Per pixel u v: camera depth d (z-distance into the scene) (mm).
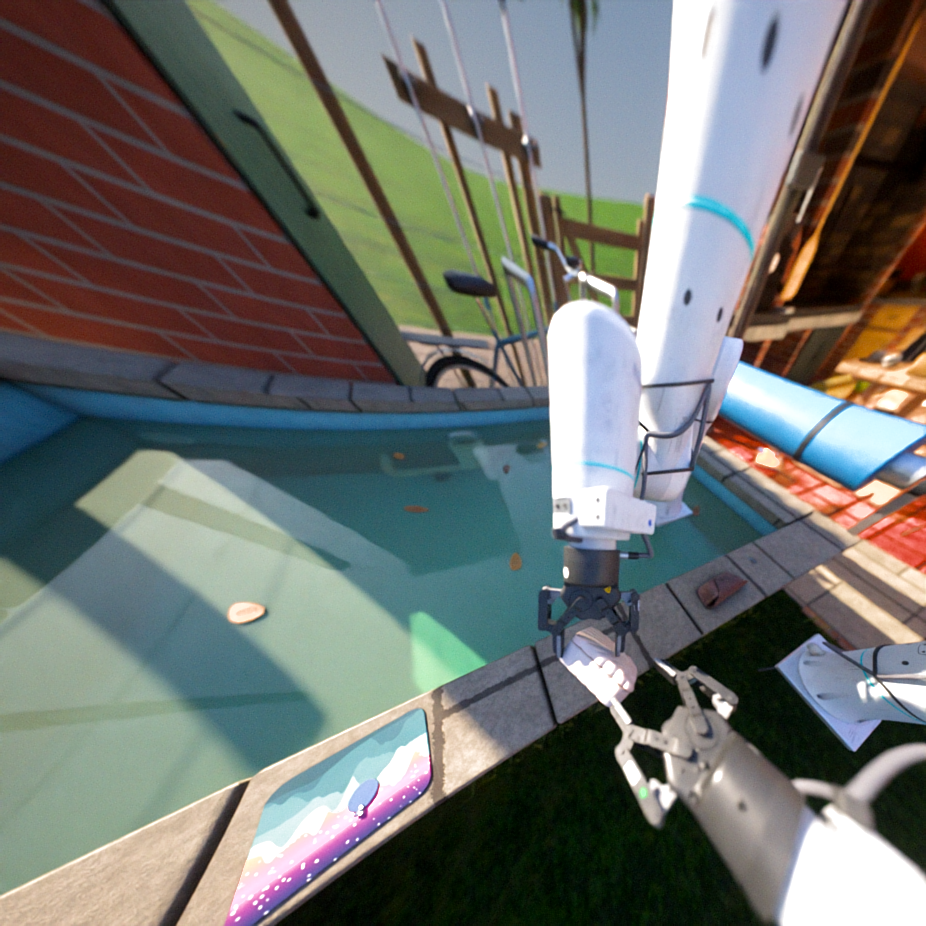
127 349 1050
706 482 1116
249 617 581
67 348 896
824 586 1452
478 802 760
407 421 1132
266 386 964
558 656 273
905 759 155
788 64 156
